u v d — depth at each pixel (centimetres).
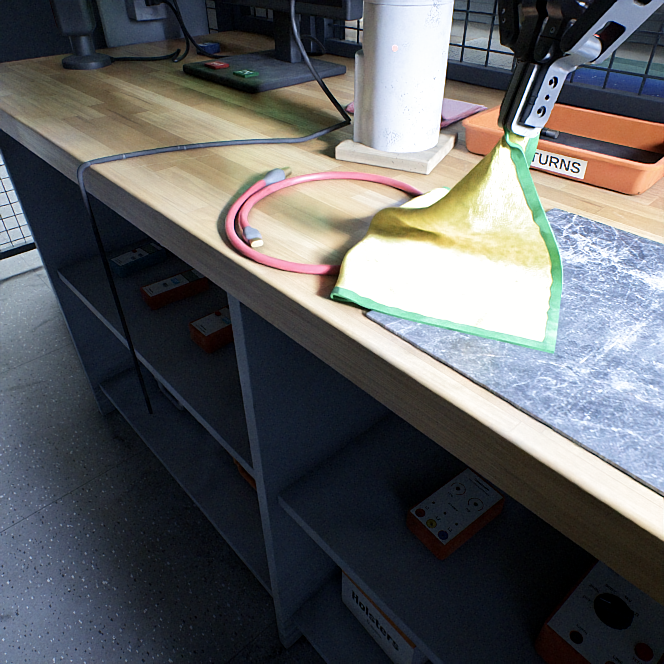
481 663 61.1
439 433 33.5
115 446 151.1
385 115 58.1
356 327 36.9
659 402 30.6
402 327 36.4
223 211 51.8
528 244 38.5
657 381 32.0
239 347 61.7
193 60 107.6
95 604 116.2
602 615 59.2
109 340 150.2
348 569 70.7
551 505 28.8
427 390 32.6
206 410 92.9
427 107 57.7
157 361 103.3
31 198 120.1
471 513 72.8
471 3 247.2
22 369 177.4
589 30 27.3
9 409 162.9
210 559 124.2
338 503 77.9
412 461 83.8
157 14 118.3
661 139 61.1
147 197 54.5
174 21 126.2
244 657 107.6
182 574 121.4
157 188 56.3
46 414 161.1
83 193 64.5
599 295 39.3
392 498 78.5
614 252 44.3
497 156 33.5
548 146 56.2
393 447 86.1
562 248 44.9
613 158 52.5
